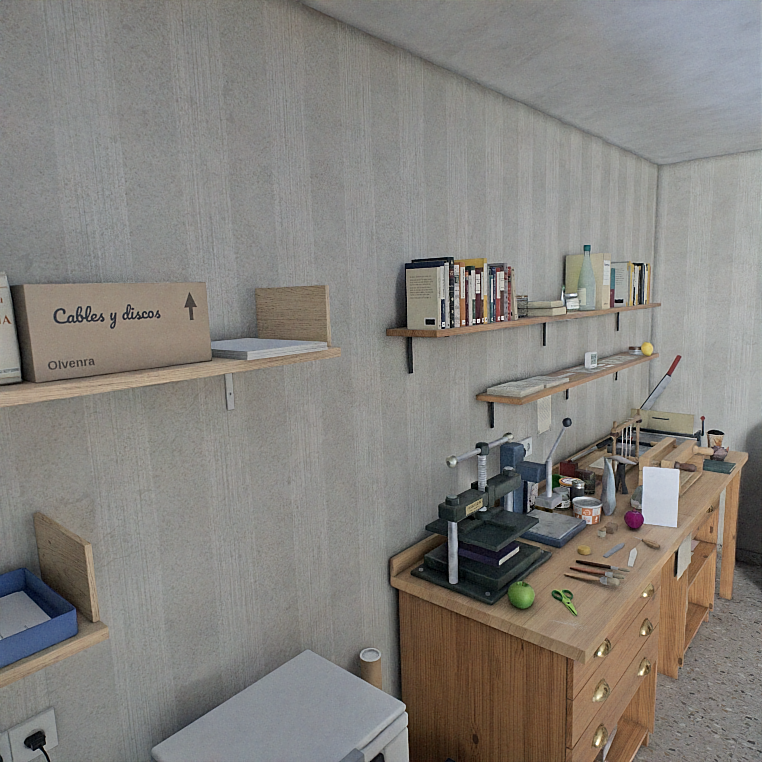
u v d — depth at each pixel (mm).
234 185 1419
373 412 1874
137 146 1233
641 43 1863
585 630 1629
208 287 1387
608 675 1823
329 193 1656
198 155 1341
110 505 1250
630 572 1946
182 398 1359
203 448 1411
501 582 1832
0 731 1122
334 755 1167
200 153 1345
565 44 1851
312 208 1613
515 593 1734
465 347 2252
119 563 1275
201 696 1462
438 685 1932
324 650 1788
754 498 3730
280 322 1421
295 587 1676
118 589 1278
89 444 1206
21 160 1074
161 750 1195
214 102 1361
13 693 1134
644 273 3178
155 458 1319
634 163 3494
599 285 2732
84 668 1235
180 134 1304
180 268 1329
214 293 1401
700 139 3162
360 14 1604
